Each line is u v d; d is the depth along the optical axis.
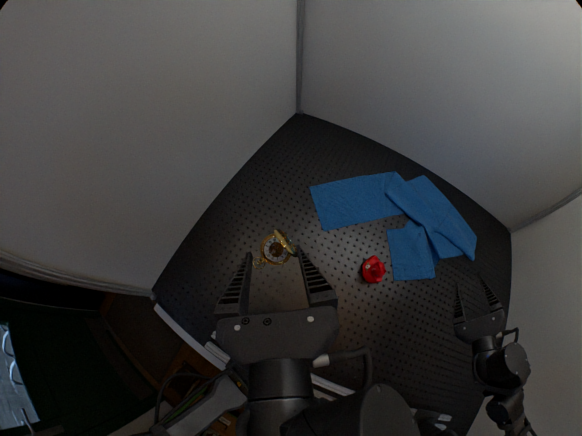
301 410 0.077
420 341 0.437
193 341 0.454
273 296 0.518
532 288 0.338
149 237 0.436
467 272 0.520
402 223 0.612
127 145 0.270
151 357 0.950
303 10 0.405
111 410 0.400
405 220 0.617
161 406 0.713
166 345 1.007
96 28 0.083
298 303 0.520
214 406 0.214
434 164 0.684
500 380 0.104
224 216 0.627
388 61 0.452
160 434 0.119
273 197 0.657
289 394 0.086
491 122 0.366
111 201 0.286
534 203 0.392
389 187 0.672
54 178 0.148
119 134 0.241
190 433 0.150
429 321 0.462
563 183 0.222
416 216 0.606
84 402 0.302
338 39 0.467
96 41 0.099
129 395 0.604
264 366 0.105
